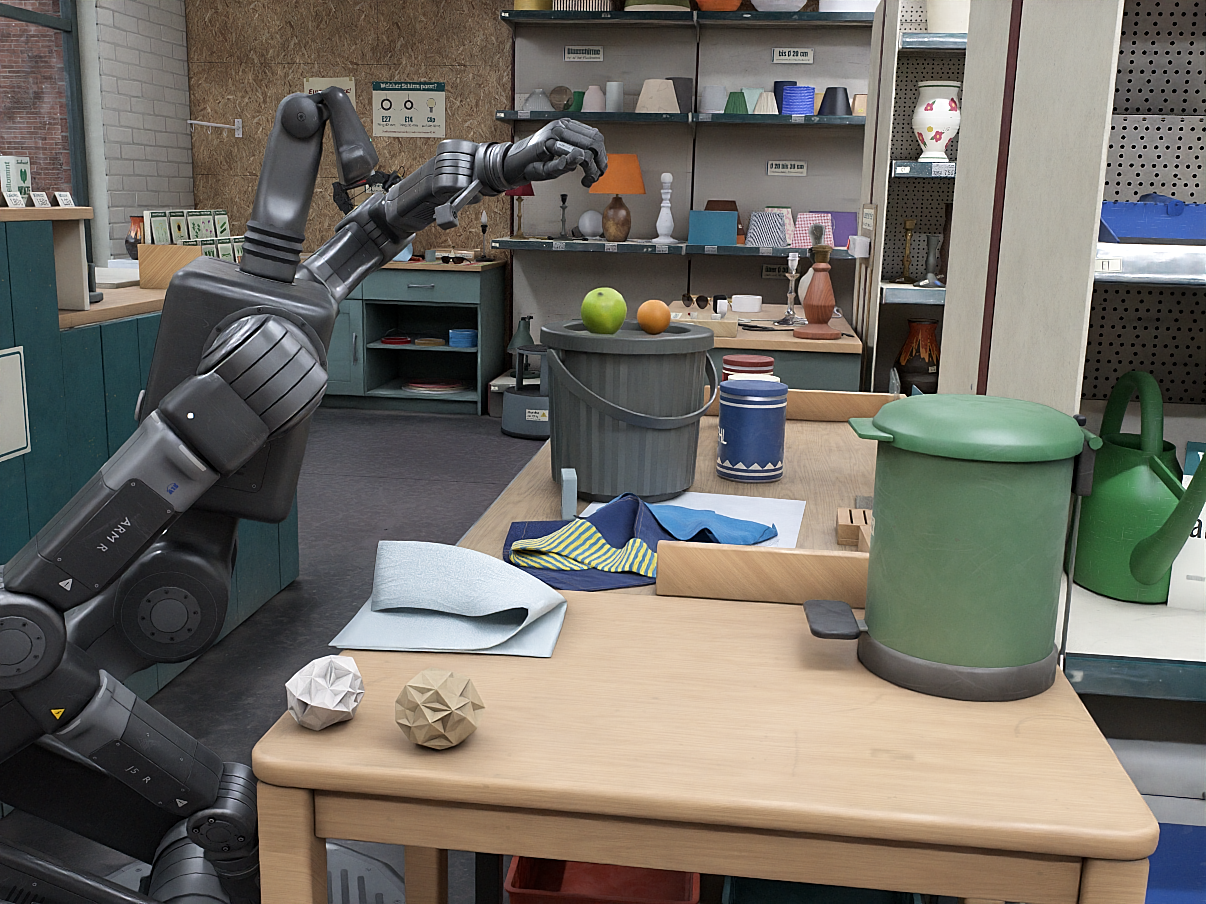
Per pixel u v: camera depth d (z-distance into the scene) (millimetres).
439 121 6740
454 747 927
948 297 2148
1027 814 847
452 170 1561
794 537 1560
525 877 1666
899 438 1033
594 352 1628
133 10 6248
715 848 886
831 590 1293
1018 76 1646
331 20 6705
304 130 1300
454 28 6628
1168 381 1722
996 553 1012
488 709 997
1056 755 939
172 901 1393
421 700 903
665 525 1516
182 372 1219
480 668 1082
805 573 1293
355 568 3803
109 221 6132
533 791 875
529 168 1490
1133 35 1634
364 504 4575
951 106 3442
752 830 879
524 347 5947
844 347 3275
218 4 6768
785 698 1033
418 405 6512
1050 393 1381
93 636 1318
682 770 899
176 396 1102
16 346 2203
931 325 3599
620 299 1711
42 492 2307
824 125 6391
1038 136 1508
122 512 1103
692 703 1018
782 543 1532
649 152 6542
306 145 1319
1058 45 1428
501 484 4940
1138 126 1657
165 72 6618
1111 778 904
